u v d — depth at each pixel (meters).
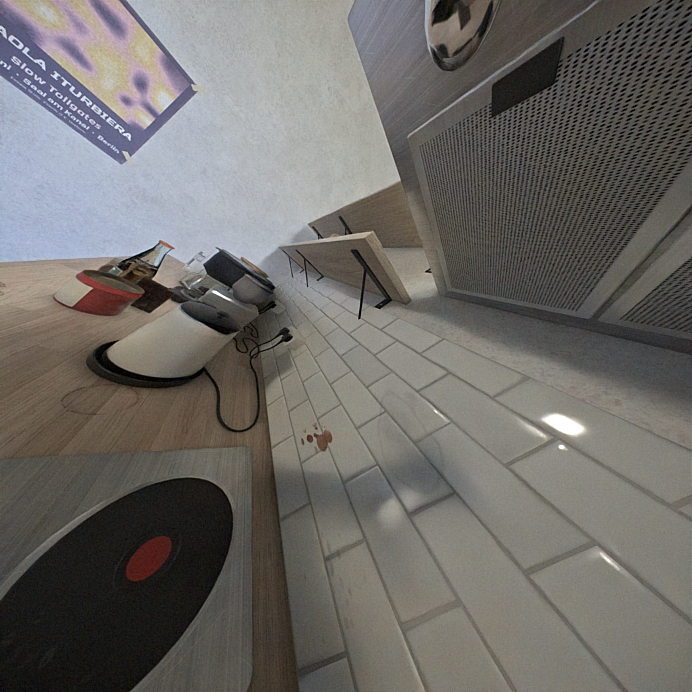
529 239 0.197
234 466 0.323
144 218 0.988
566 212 0.158
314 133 1.010
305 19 0.777
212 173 0.970
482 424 0.244
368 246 0.344
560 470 0.188
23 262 0.399
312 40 0.816
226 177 0.998
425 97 0.159
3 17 0.584
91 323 0.382
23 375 0.248
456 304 0.408
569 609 0.143
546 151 0.136
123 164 0.850
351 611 0.199
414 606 0.181
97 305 0.392
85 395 0.274
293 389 0.505
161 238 1.065
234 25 0.729
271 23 0.755
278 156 1.018
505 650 0.146
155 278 0.741
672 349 0.201
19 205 0.821
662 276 0.153
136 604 0.163
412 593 0.186
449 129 0.163
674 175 0.111
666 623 0.125
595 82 0.103
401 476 0.253
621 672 0.122
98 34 0.650
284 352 0.676
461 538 0.192
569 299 0.225
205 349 0.359
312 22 0.787
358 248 0.383
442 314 0.410
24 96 0.674
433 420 0.277
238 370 0.581
